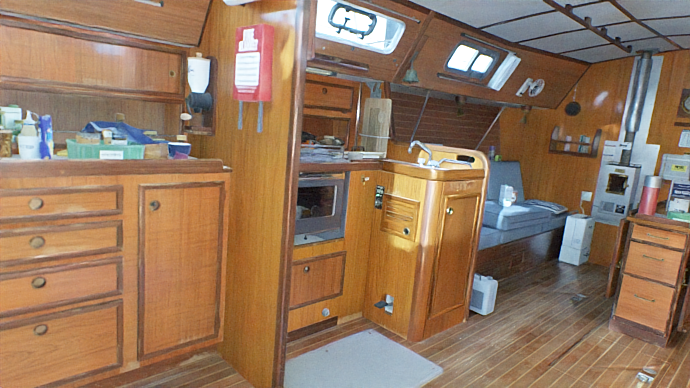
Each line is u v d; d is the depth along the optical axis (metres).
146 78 2.018
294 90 1.530
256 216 1.771
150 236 1.697
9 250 1.393
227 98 1.879
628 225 2.755
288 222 1.608
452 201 2.305
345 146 3.178
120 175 1.574
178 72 2.112
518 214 3.346
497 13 2.818
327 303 2.399
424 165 2.764
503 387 2.026
